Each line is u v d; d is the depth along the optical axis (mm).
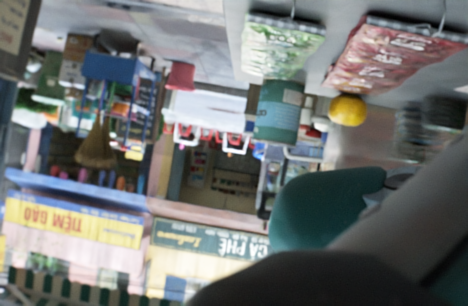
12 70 1759
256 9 529
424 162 987
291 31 526
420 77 718
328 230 98
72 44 4750
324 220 98
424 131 943
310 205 100
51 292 4759
